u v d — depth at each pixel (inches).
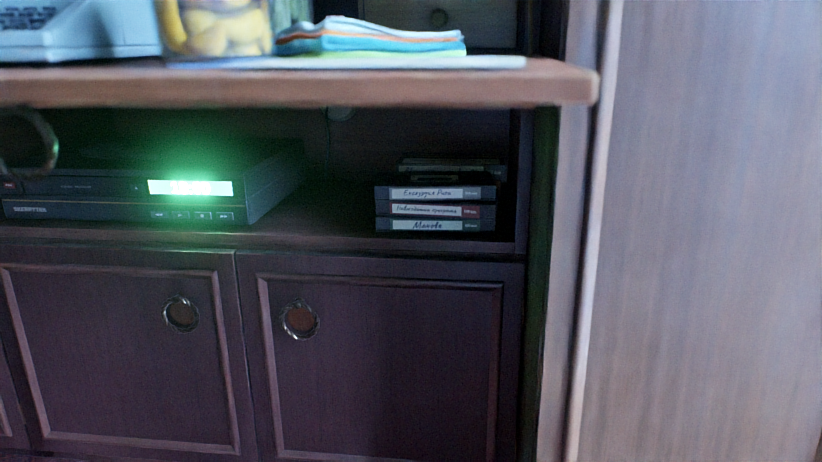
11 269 37.17
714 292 22.70
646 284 22.95
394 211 34.97
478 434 36.89
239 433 39.34
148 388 39.07
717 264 22.32
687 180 21.42
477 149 46.22
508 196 42.72
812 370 23.25
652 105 20.72
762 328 22.94
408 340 35.28
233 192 35.05
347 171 48.21
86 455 43.95
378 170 47.84
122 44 22.66
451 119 45.70
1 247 36.83
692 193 21.55
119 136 49.79
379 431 37.80
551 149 22.92
